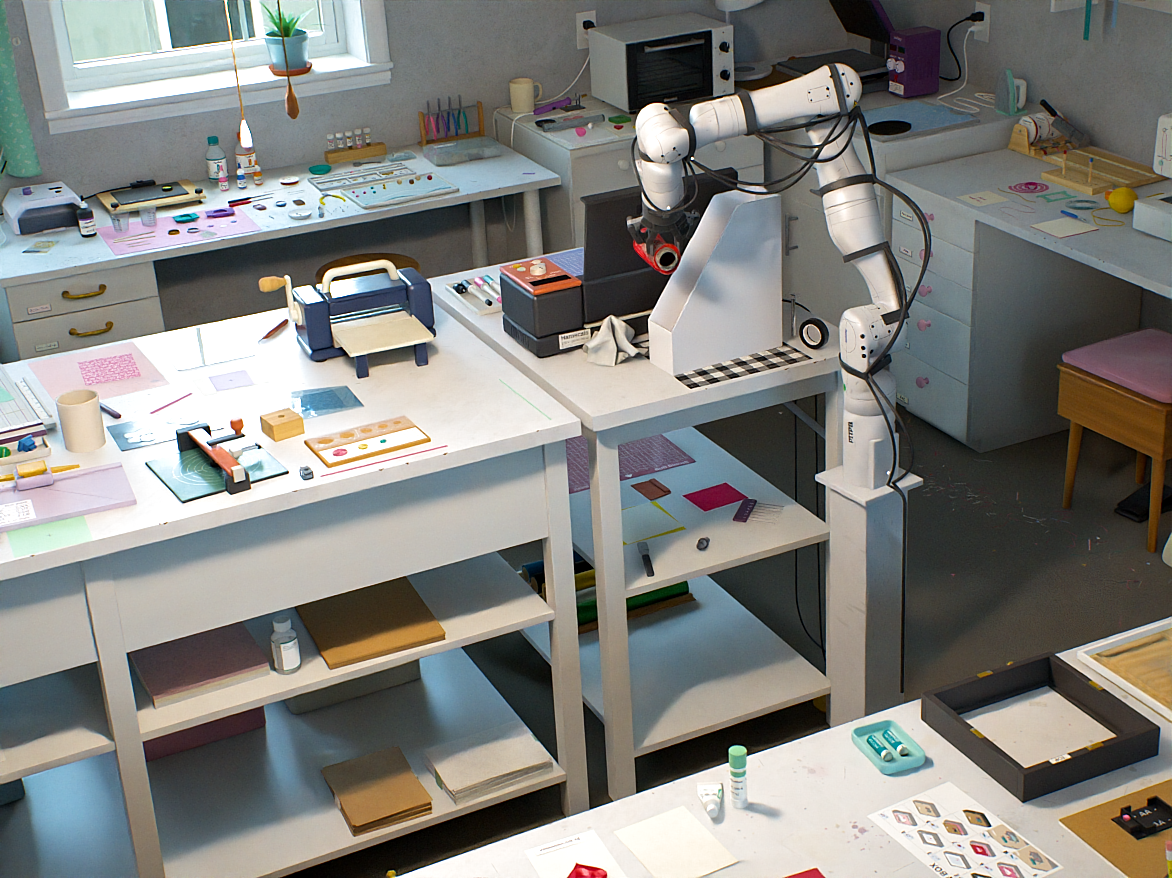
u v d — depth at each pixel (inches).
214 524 123.36
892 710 104.59
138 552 123.40
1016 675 105.07
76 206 206.53
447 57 226.17
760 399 141.96
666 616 168.00
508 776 144.89
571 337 144.71
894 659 135.58
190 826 143.10
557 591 139.46
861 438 127.46
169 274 220.46
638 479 160.46
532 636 166.04
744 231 138.49
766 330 142.82
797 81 123.52
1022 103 215.08
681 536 150.29
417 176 212.58
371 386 141.23
